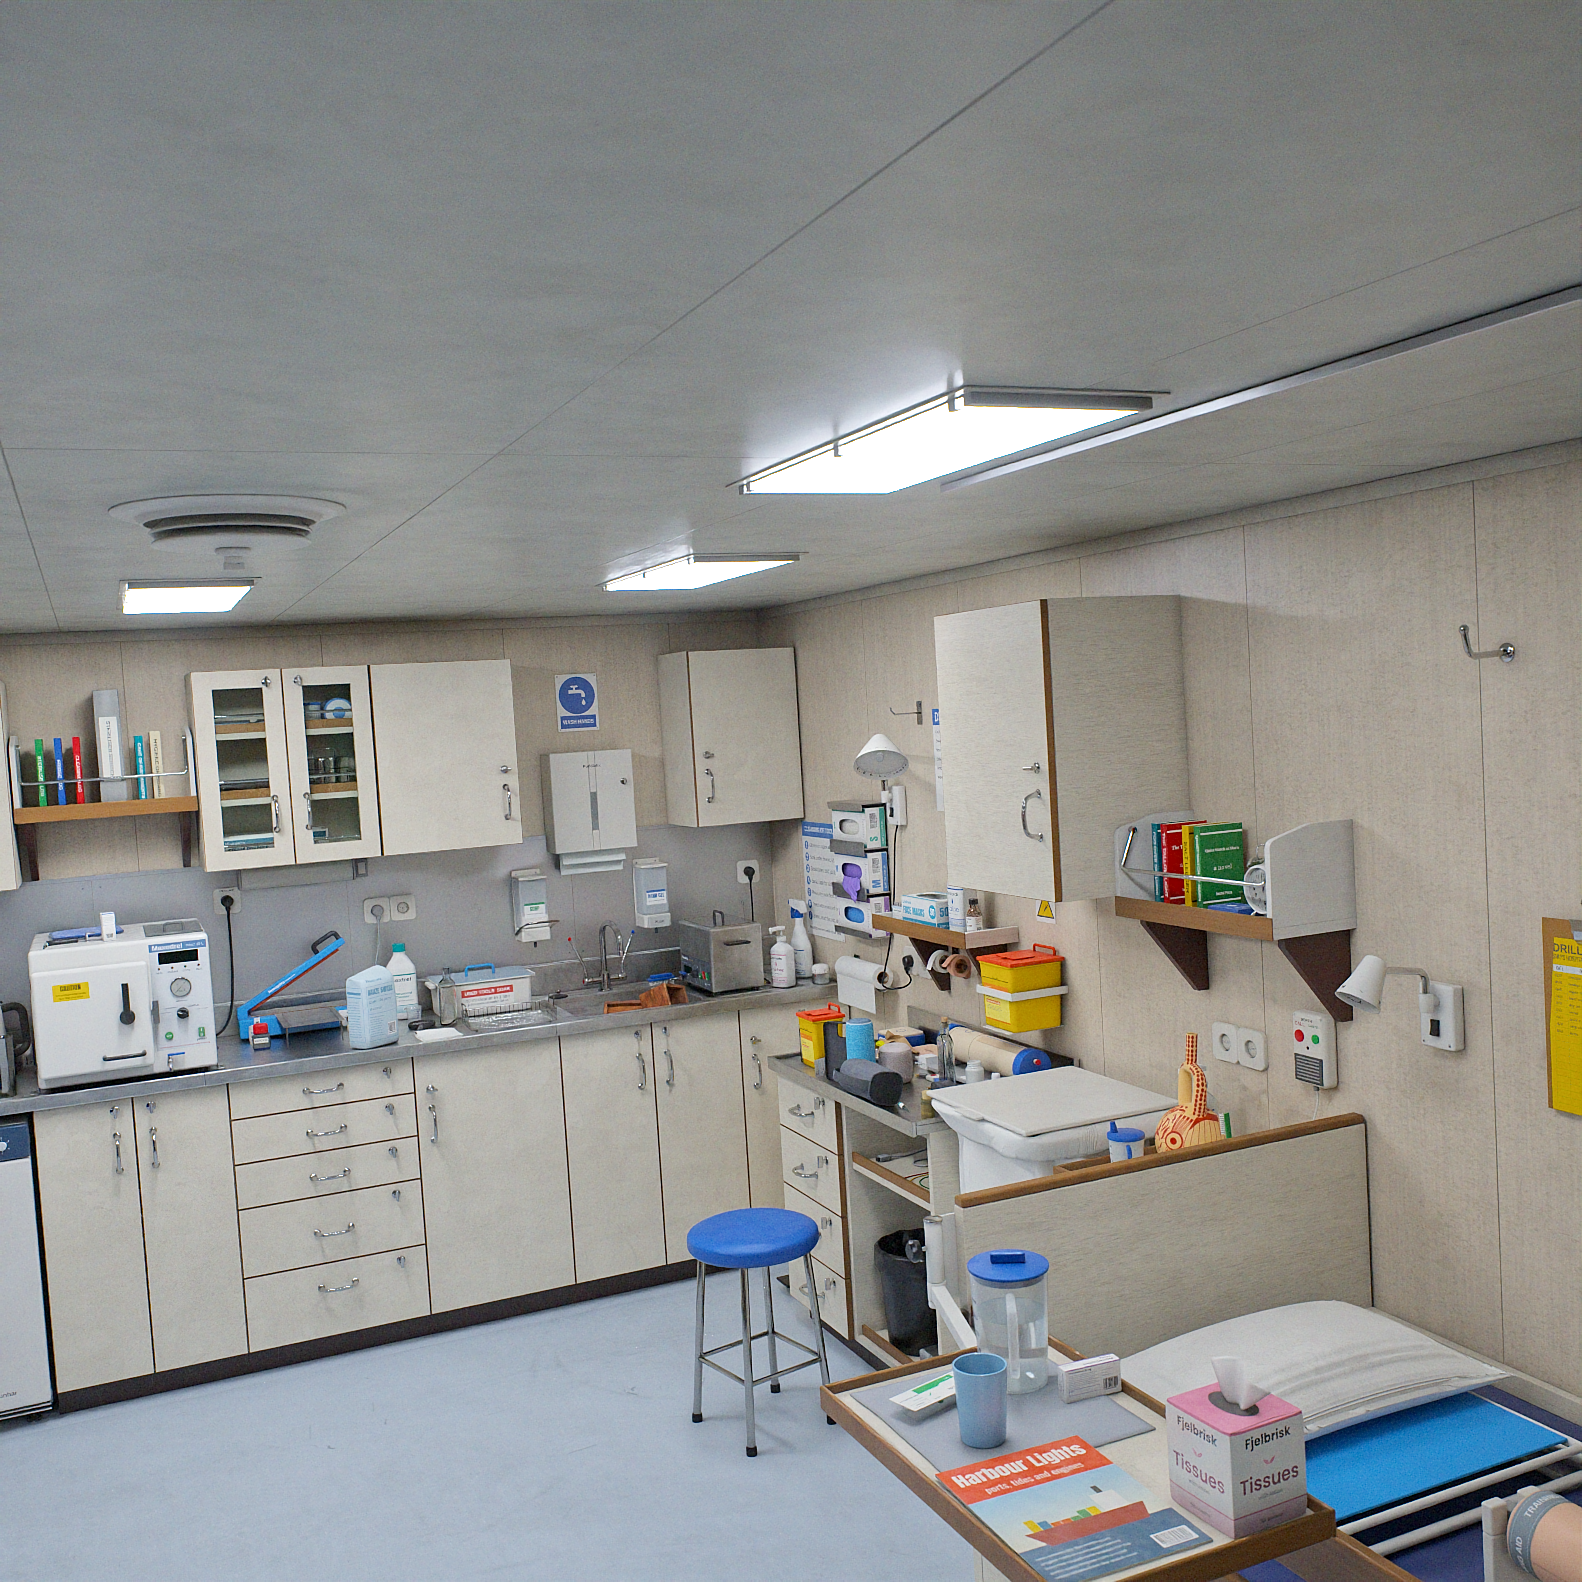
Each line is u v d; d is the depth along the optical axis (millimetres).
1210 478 2761
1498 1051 2775
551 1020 4845
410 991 5057
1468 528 2748
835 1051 4307
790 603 5404
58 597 3673
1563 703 2598
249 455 1985
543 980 5366
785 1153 4607
